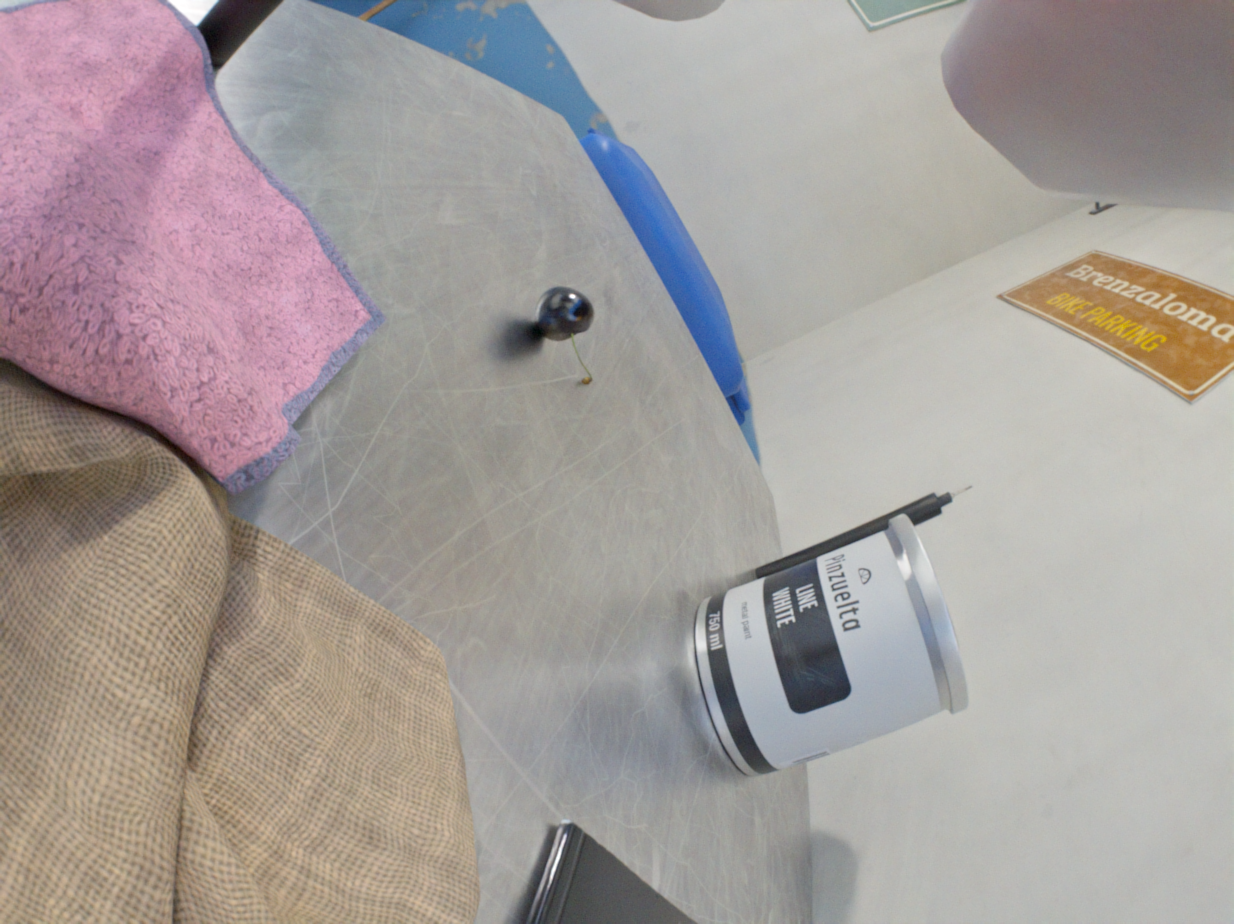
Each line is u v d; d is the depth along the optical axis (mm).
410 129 208
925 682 204
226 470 64
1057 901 150
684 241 906
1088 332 600
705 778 204
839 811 316
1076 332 621
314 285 118
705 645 253
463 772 90
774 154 1171
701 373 610
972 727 308
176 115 83
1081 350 587
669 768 183
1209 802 110
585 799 135
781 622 240
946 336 884
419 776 82
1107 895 125
